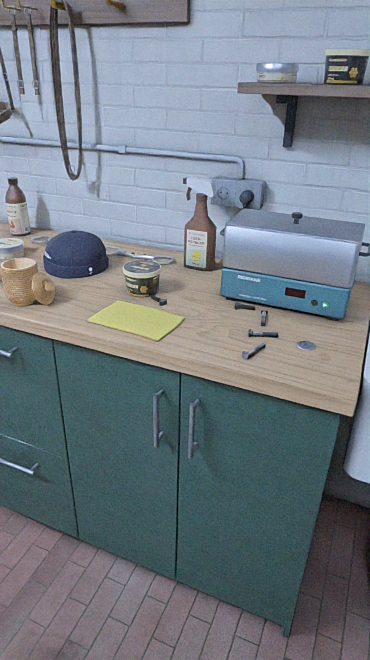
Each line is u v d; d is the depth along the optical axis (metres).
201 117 1.371
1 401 1.357
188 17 1.256
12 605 1.407
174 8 1.252
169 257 1.503
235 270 1.189
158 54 1.341
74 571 1.508
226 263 1.188
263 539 1.167
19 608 1.400
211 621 1.378
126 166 1.537
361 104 1.195
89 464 1.320
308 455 0.995
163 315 1.150
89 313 1.163
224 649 1.311
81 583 1.473
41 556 1.552
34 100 1.565
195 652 1.303
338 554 1.581
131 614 1.392
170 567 1.384
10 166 1.725
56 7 1.307
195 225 1.370
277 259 1.129
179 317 1.143
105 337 1.060
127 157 1.521
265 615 1.302
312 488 1.031
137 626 1.362
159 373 1.062
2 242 1.496
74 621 1.370
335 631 1.360
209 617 1.389
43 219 1.772
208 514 1.209
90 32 1.391
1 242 1.496
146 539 1.370
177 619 1.382
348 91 1.023
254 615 1.396
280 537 1.140
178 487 1.223
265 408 0.986
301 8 1.157
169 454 1.168
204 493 1.180
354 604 1.431
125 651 1.302
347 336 1.086
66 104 1.525
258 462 1.061
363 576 1.512
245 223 1.148
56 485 1.435
